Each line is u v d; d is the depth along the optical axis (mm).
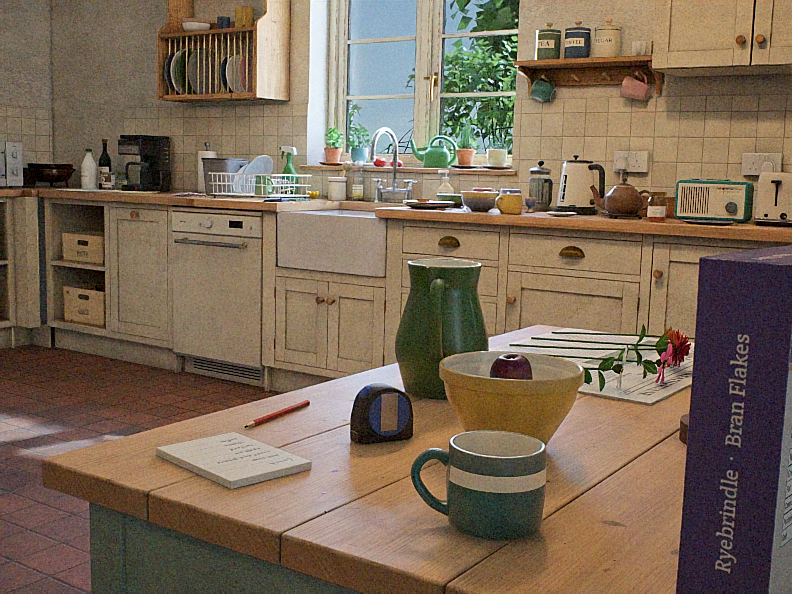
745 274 639
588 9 4072
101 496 990
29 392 4443
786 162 3674
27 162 6060
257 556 869
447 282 1328
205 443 1088
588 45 3995
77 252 5331
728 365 652
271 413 1234
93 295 5290
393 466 1051
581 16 4093
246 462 1023
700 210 3598
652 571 788
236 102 5267
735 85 3761
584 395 1417
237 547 883
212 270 4675
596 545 841
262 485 977
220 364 4821
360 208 4685
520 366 1098
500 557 810
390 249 4076
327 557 821
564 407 1078
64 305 5554
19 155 5551
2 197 5306
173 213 4785
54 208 5431
